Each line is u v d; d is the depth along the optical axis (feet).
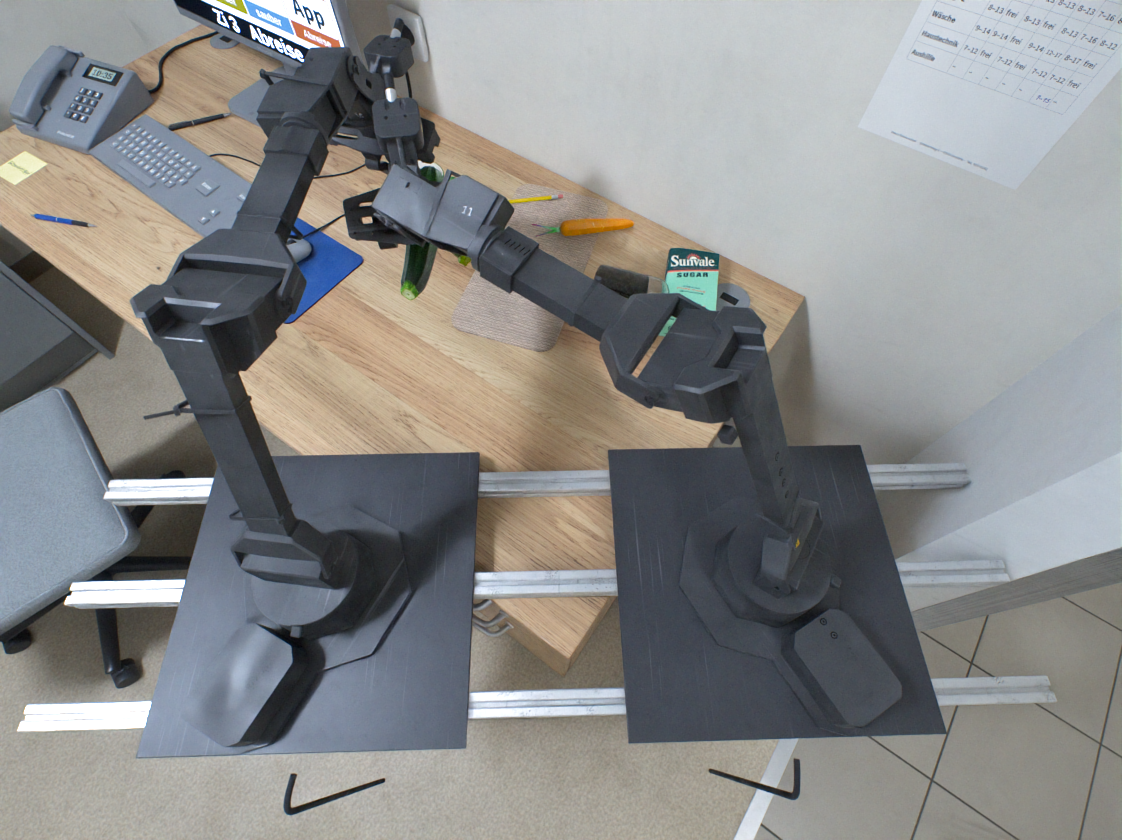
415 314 3.311
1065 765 4.373
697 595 2.434
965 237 2.634
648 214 3.689
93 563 3.555
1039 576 2.537
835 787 4.291
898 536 3.281
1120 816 4.224
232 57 4.481
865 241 2.939
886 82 2.364
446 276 3.448
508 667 4.657
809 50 2.451
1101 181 2.188
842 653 2.193
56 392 4.131
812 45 2.431
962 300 2.863
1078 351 2.567
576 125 3.505
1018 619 4.877
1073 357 2.578
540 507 2.767
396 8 3.627
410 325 3.273
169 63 4.435
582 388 3.087
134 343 6.122
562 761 4.351
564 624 2.515
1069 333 2.672
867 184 2.721
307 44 3.516
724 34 2.608
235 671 2.141
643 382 1.521
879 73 2.361
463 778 4.293
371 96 2.116
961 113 2.289
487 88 3.717
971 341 2.998
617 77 3.095
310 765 4.322
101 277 3.417
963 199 2.521
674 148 3.210
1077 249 2.402
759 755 4.383
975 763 4.373
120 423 5.668
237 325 1.465
